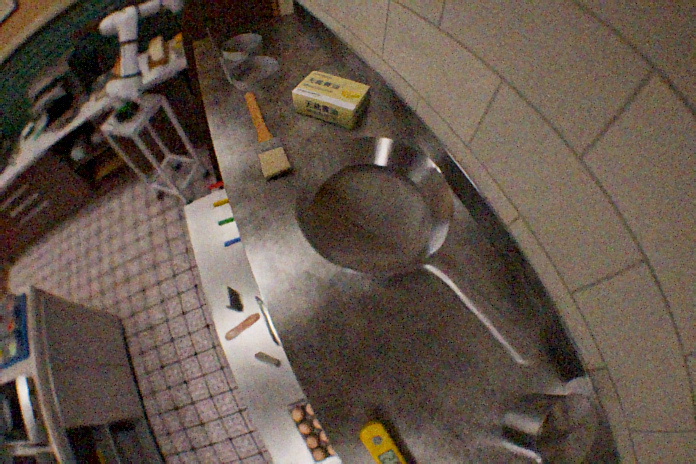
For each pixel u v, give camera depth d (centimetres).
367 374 25.9
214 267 98.0
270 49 50.3
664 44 6.9
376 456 20.7
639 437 13.6
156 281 177.6
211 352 159.6
